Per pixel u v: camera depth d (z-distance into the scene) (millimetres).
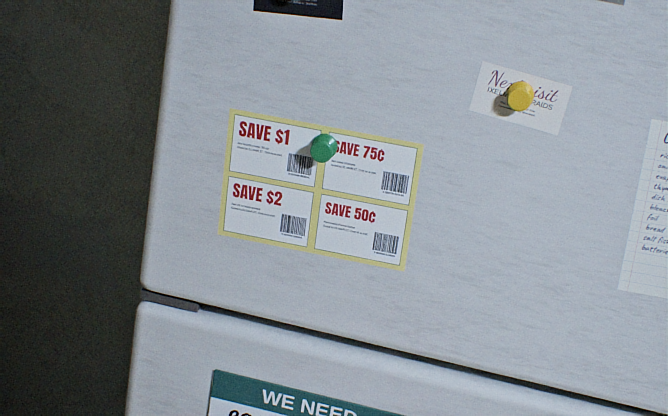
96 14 2283
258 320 1568
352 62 1409
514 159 1412
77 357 2529
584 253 1433
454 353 1504
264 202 1484
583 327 1463
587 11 1344
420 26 1382
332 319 1518
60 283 2481
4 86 2363
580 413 1504
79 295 2482
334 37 1403
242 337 1550
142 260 1543
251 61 1430
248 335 1549
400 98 1412
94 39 2300
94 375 2536
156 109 2323
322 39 1406
